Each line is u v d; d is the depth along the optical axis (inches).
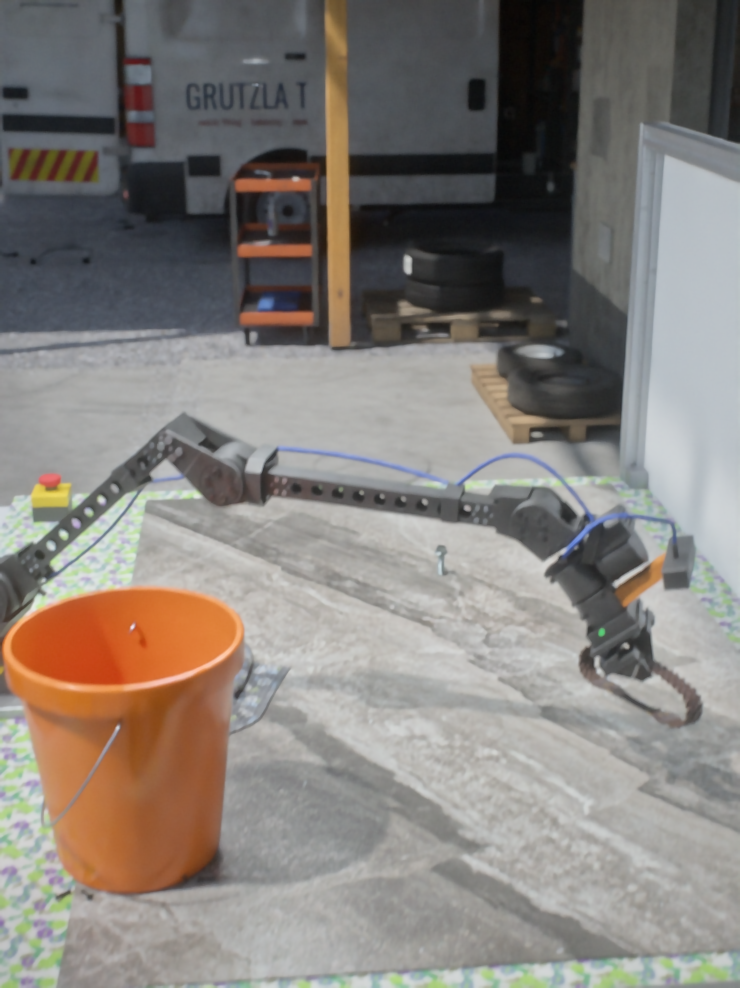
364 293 319.83
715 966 56.05
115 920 58.81
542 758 71.07
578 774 69.60
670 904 59.66
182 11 367.84
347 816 66.15
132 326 314.20
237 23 369.55
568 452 226.95
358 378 271.04
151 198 381.09
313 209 284.20
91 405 254.15
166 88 372.16
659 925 58.33
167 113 374.28
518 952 56.73
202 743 58.84
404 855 63.14
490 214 470.36
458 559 96.02
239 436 235.97
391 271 375.10
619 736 73.13
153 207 381.94
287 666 80.90
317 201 312.80
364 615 87.47
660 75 217.81
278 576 93.38
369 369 277.46
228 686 59.68
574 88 393.05
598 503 106.38
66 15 369.06
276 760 71.00
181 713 57.27
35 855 63.50
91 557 97.01
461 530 101.19
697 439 97.30
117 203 498.03
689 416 98.91
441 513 66.95
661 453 106.02
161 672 65.62
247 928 58.27
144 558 96.46
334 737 73.17
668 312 103.05
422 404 253.75
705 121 214.15
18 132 377.79
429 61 371.44
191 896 60.35
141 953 56.78
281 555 96.86
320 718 75.09
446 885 61.01
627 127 238.45
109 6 368.89
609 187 252.12
